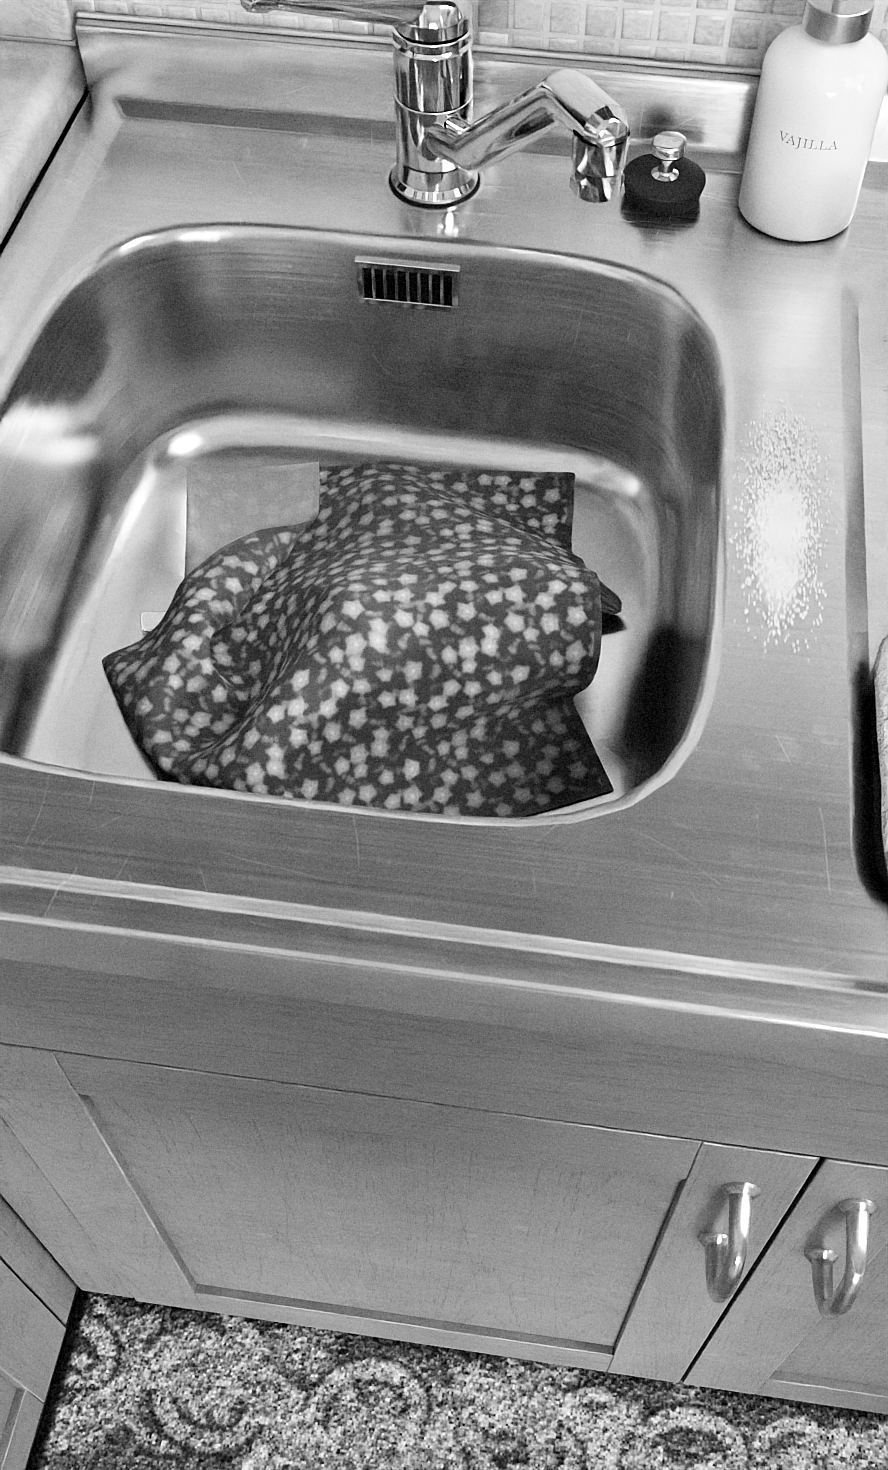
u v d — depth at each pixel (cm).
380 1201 91.6
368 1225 96.4
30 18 89.9
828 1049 56.7
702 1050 58.5
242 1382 127.0
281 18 88.8
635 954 57.5
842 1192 76.1
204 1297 117.3
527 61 87.8
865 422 77.3
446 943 57.1
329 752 78.9
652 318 85.3
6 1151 92.0
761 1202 79.2
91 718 84.1
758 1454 124.0
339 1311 115.9
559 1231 91.5
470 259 85.9
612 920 58.7
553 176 89.5
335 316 90.5
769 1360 108.1
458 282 86.9
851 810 62.0
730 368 79.0
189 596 85.8
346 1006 65.2
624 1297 102.2
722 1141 72.5
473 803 80.9
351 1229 97.7
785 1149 72.1
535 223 86.6
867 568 71.0
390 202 87.7
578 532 93.4
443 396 94.2
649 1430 125.0
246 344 92.7
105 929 57.3
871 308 83.0
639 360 88.0
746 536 71.5
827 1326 101.0
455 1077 70.4
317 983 58.4
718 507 73.1
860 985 56.7
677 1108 69.7
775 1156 73.1
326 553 88.7
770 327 81.1
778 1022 55.4
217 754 78.5
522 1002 57.1
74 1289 121.6
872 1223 79.5
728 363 79.3
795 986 56.1
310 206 87.4
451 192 87.2
